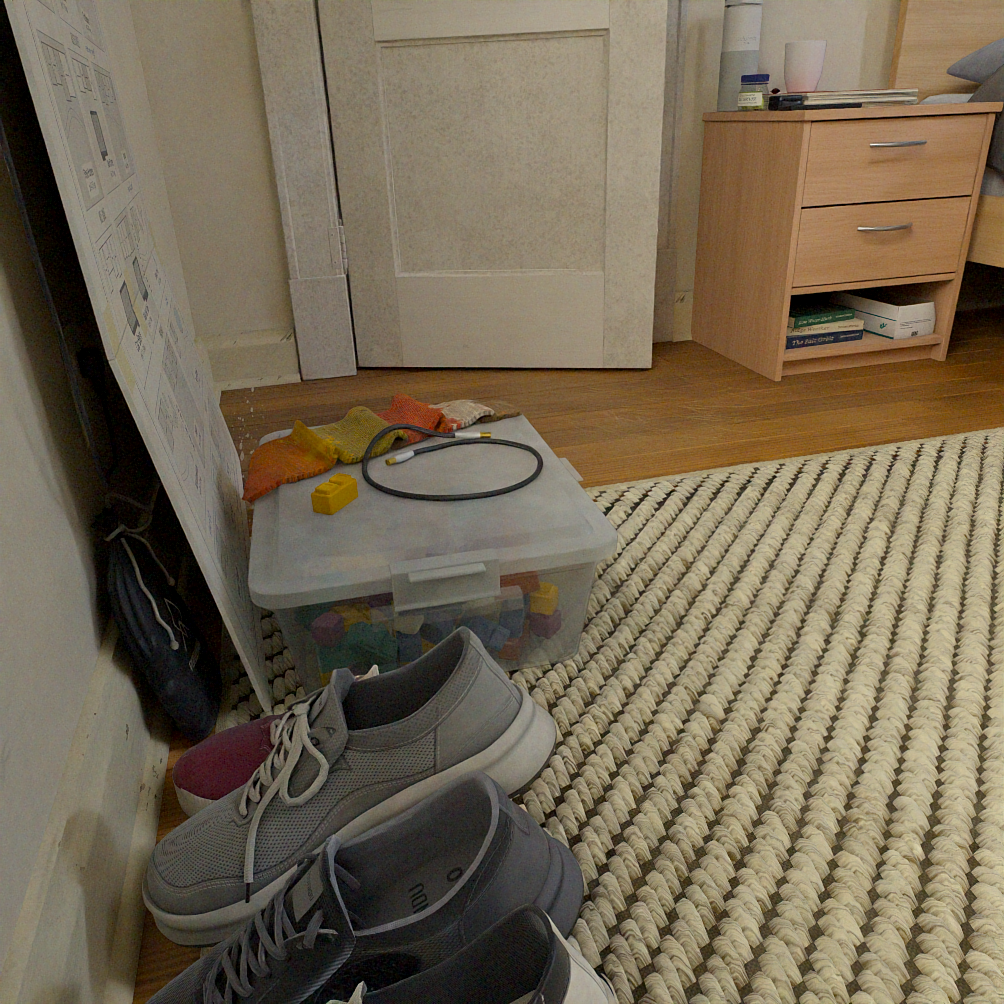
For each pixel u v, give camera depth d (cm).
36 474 65.4
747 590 103.5
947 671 87.9
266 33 164.8
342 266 187.5
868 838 67.8
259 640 94.0
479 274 186.1
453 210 181.5
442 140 175.6
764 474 135.0
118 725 70.4
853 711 82.6
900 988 57.1
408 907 48.4
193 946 54.0
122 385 66.6
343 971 42.8
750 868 66.7
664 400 172.0
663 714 82.8
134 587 75.2
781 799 72.8
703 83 192.5
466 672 52.1
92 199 72.1
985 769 76.0
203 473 94.9
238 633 80.8
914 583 103.9
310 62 168.8
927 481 131.3
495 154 175.3
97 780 63.8
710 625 97.9
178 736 83.2
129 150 119.3
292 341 190.9
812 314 182.6
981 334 209.5
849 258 173.0
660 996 56.6
